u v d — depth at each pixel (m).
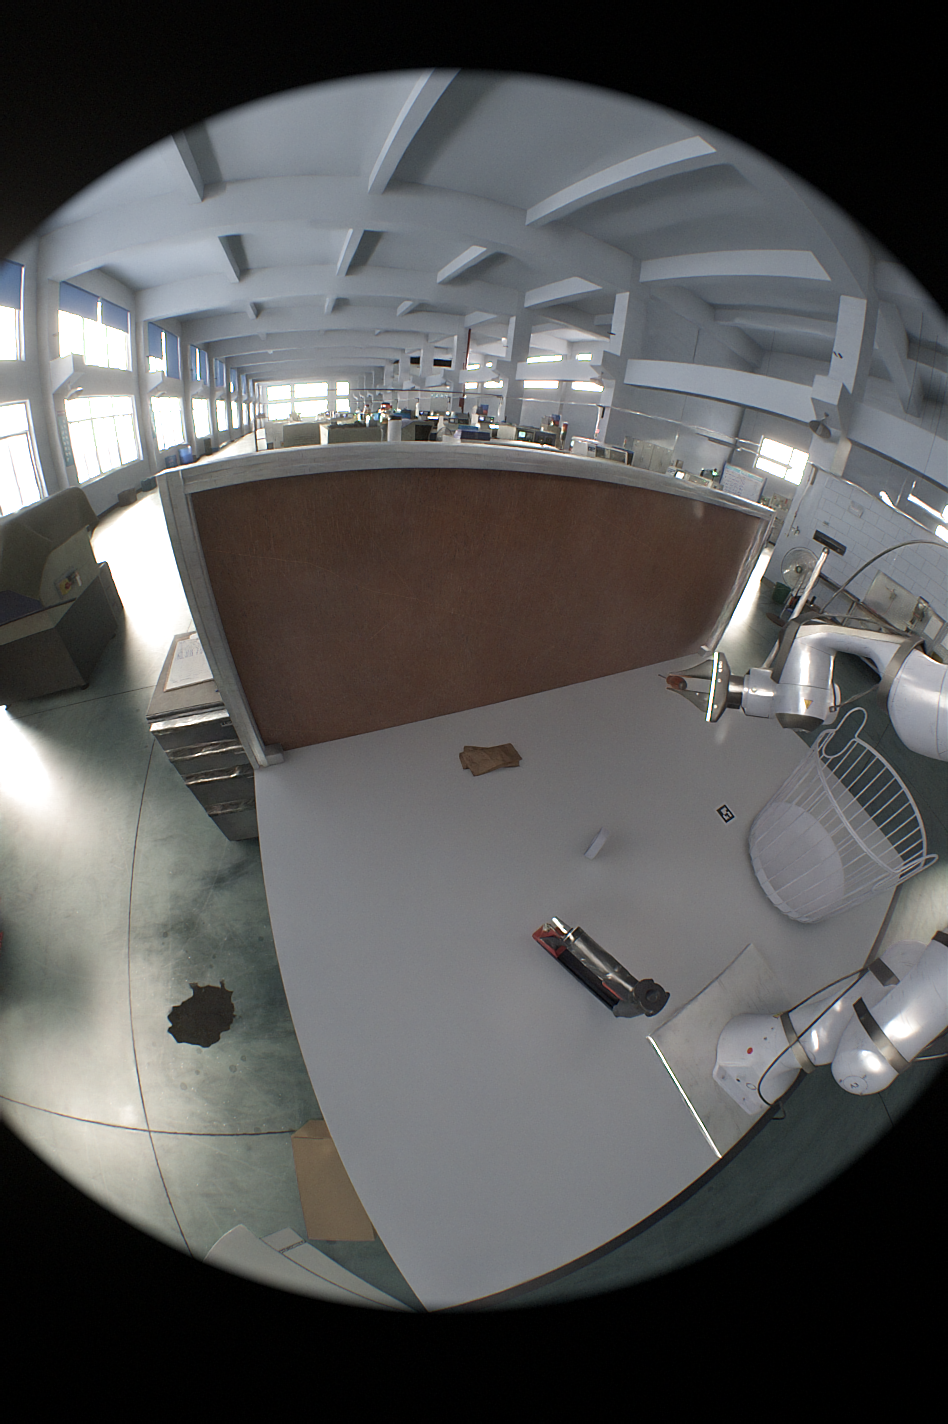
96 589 2.322
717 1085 0.328
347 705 0.864
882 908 0.518
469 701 1.022
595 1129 0.317
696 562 1.018
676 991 0.497
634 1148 0.276
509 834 0.764
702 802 0.838
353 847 0.712
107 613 2.514
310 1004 0.471
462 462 0.559
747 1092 0.292
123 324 4.949
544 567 0.820
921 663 0.216
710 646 1.364
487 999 0.508
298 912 0.594
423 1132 0.324
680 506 0.841
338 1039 0.433
